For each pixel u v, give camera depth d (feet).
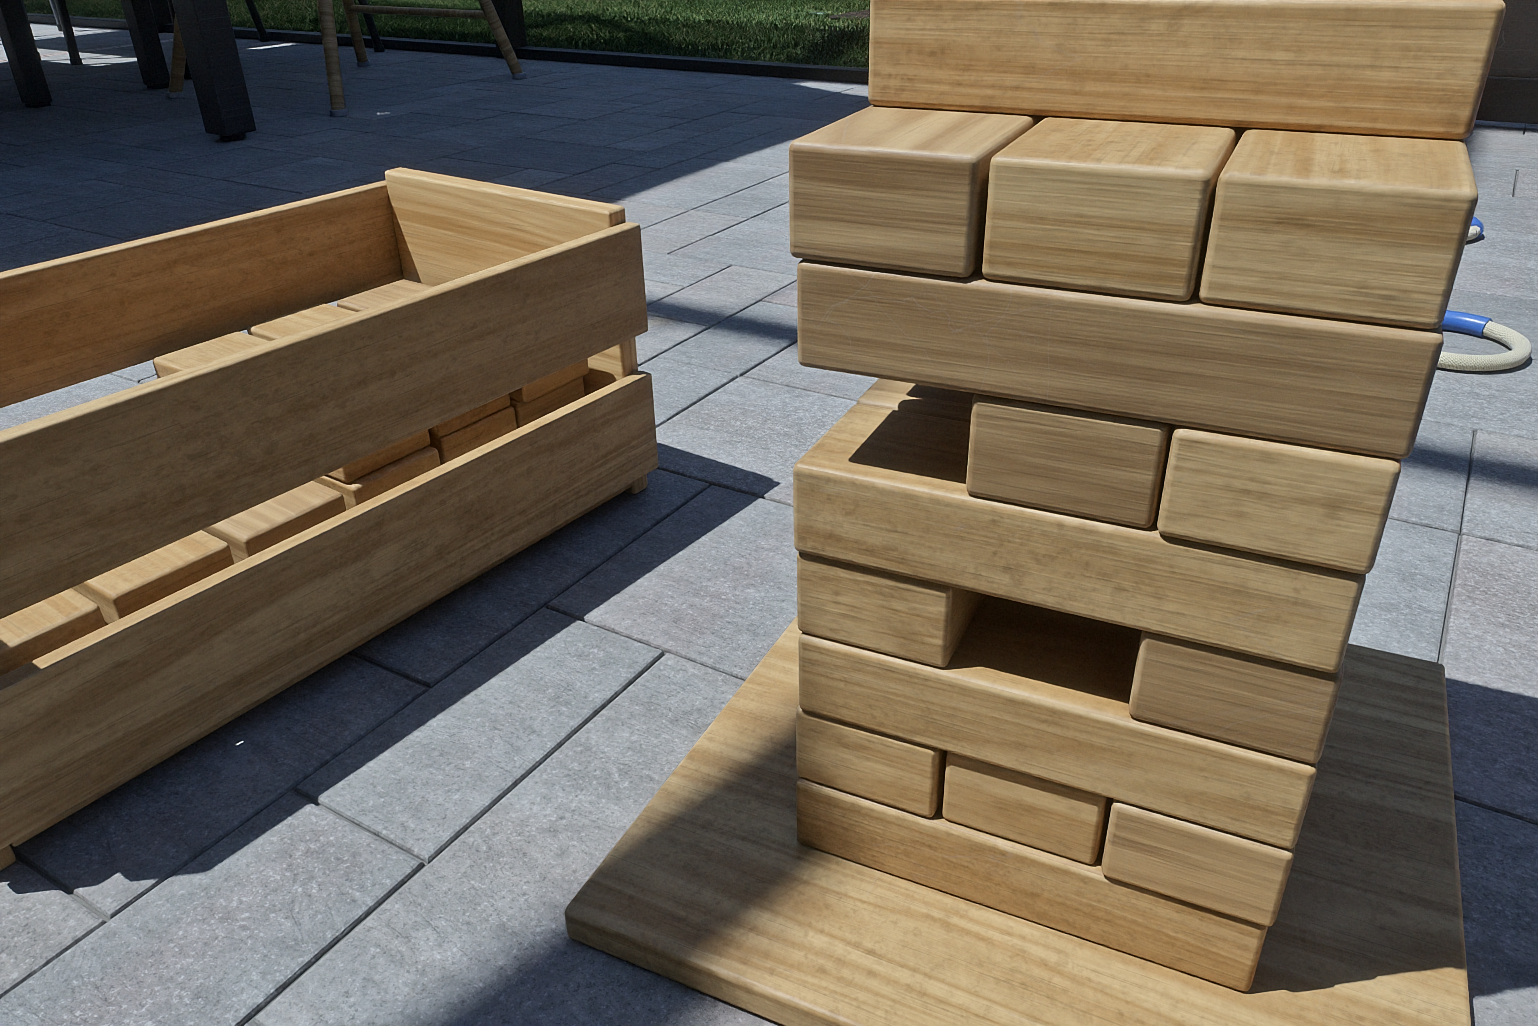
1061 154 1.076
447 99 7.980
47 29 12.696
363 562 2.055
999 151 1.146
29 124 7.378
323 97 8.156
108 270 2.314
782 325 3.762
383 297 2.697
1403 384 1.013
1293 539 1.115
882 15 1.270
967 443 1.382
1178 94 1.175
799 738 1.549
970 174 1.093
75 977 1.541
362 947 1.577
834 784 1.559
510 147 6.448
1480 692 2.018
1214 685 1.235
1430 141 1.092
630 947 1.516
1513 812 1.763
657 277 4.248
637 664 2.135
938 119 1.247
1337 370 1.031
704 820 1.691
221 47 6.505
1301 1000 1.403
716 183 5.577
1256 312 1.046
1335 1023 1.374
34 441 1.540
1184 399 1.103
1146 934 1.434
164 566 1.871
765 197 5.309
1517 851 1.688
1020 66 1.231
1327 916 1.515
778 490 2.739
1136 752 1.315
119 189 5.692
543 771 1.882
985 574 1.294
